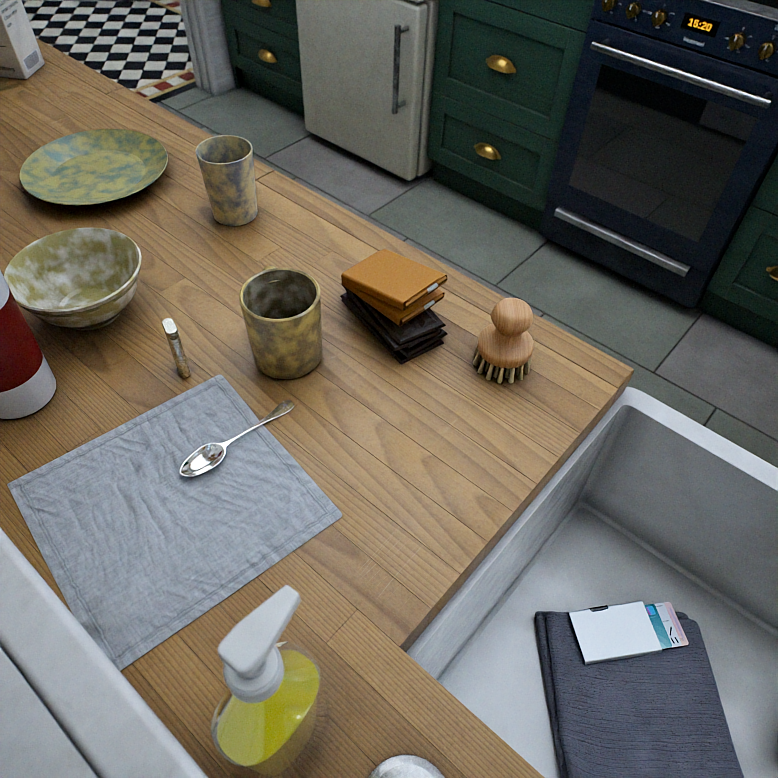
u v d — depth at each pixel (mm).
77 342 746
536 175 2247
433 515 613
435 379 725
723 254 1985
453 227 2438
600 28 1779
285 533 595
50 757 307
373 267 747
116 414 680
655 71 1748
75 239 778
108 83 1168
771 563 755
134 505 610
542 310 2150
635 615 794
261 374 723
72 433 663
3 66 1155
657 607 804
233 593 558
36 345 654
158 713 495
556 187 2168
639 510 857
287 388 710
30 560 572
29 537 586
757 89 1611
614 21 1750
